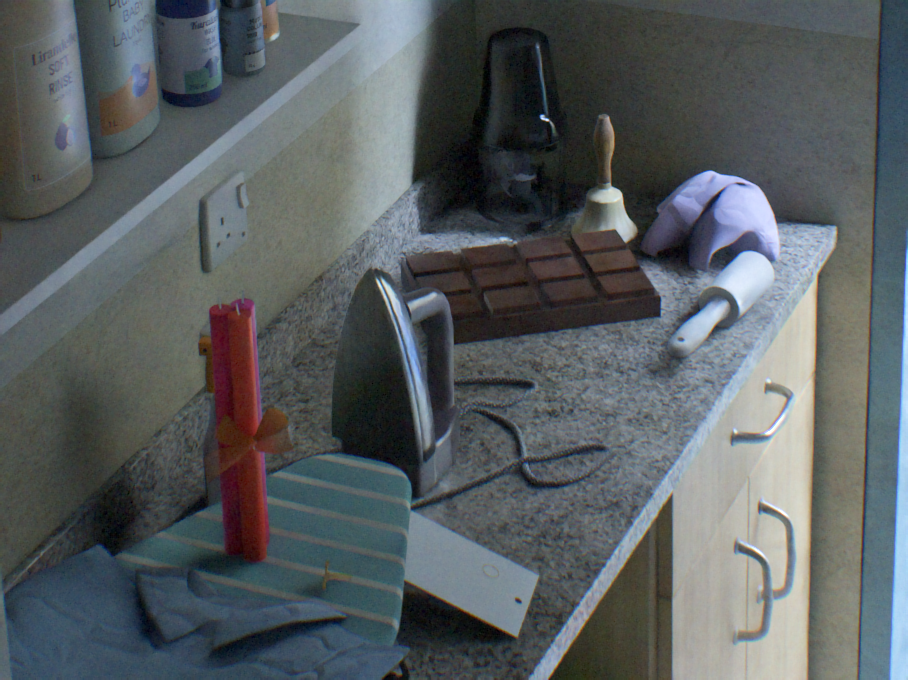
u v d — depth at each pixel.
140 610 2.310
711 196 3.165
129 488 2.667
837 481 3.414
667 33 3.289
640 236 3.251
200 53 2.396
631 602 2.884
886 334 3.313
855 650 3.494
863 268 3.289
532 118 3.226
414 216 3.260
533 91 3.223
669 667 2.919
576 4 3.329
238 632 2.251
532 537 2.630
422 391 2.673
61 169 2.210
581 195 3.365
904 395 3.348
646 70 3.320
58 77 2.189
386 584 2.359
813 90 3.232
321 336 3.035
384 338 2.647
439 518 2.668
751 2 3.226
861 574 3.454
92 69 2.281
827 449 3.403
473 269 3.113
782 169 3.288
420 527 2.553
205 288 2.795
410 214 3.248
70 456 2.575
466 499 2.700
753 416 3.099
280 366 2.959
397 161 3.223
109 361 2.623
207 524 2.461
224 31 2.469
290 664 2.215
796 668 3.454
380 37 3.130
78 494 2.599
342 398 2.712
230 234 2.814
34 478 2.517
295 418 2.863
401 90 3.207
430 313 2.718
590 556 2.595
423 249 3.236
